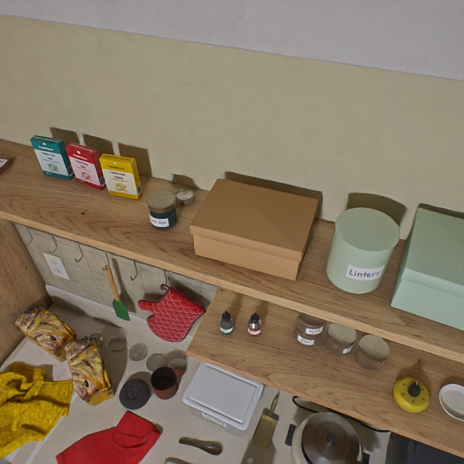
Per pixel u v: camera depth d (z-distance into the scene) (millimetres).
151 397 1365
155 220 811
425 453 1003
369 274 674
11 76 910
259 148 789
